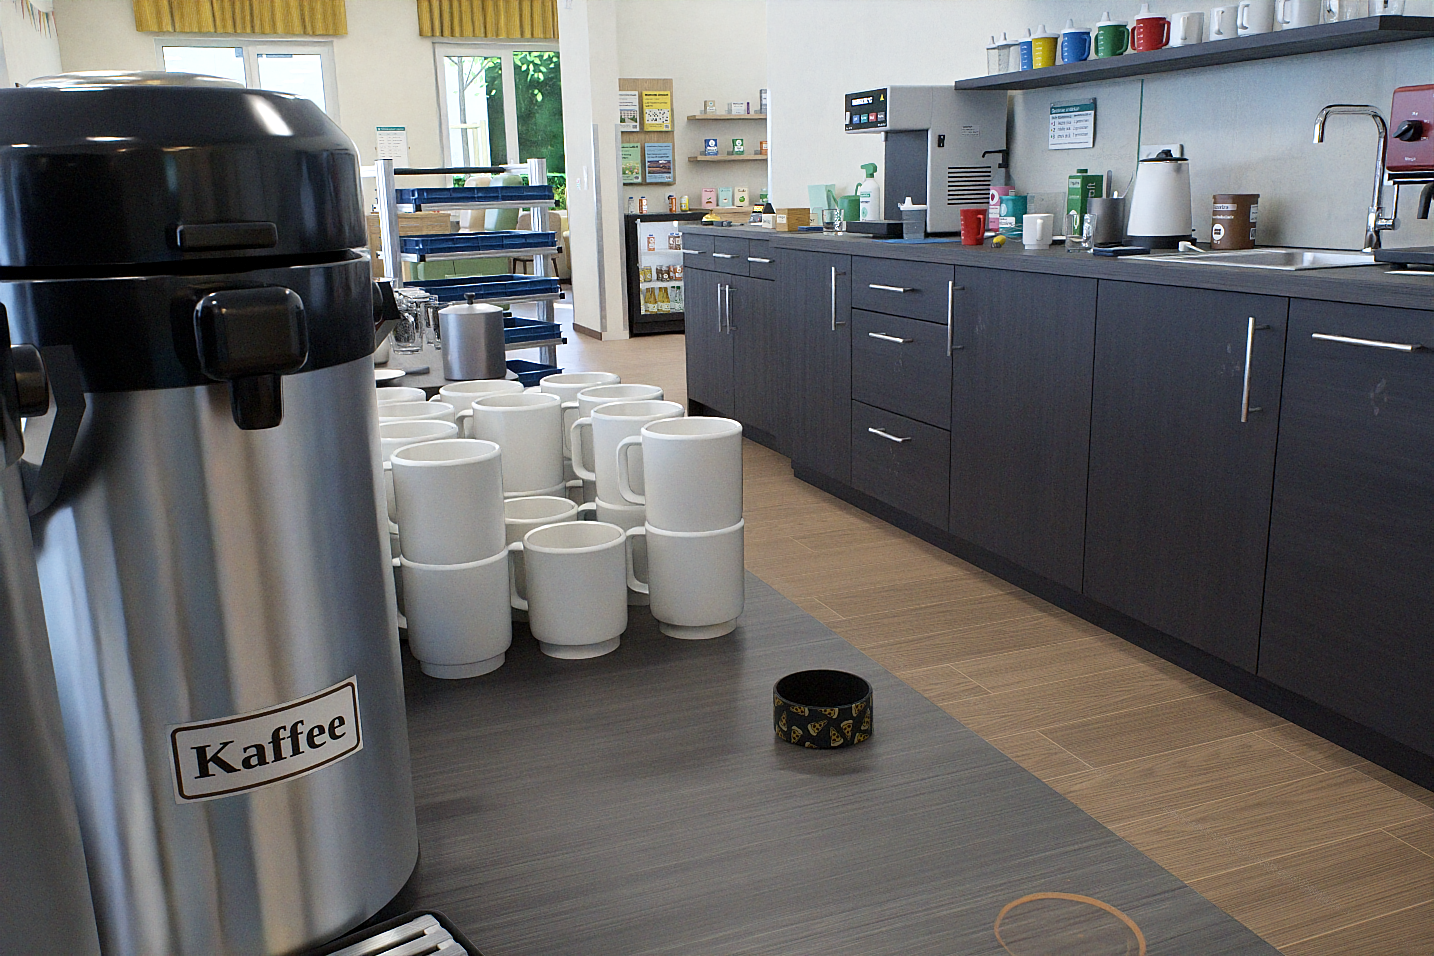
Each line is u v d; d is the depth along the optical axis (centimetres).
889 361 370.8
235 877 51.3
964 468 338.1
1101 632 298.5
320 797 52.8
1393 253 228.6
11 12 905.1
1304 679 234.0
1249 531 243.0
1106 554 285.1
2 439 32.7
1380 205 261.3
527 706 82.6
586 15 829.1
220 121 45.9
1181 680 269.2
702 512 90.9
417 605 86.2
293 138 47.9
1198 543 256.6
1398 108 224.3
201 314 42.8
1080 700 260.3
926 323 348.4
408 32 1281.0
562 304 1156.8
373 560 54.7
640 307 887.0
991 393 321.9
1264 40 269.6
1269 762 231.1
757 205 563.5
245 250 46.6
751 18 928.7
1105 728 246.9
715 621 93.3
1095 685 267.7
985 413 325.5
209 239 44.1
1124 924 57.0
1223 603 251.8
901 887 60.5
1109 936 56.2
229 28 1211.6
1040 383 301.5
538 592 89.7
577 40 855.8
